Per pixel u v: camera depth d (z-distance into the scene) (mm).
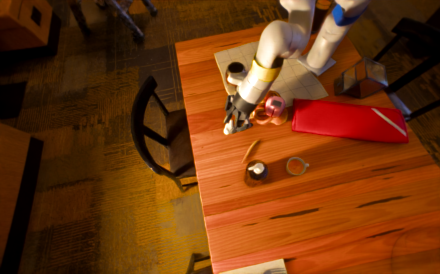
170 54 1932
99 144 1577
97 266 1242
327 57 800
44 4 1983
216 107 810
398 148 709
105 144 1575
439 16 1564
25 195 1378
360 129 711
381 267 573
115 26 2125
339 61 878
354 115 732
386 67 1757
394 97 1107
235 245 609
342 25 660
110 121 1658
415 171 676
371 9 2053
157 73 1844
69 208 1389
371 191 655
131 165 1496
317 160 704
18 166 1363
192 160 1010
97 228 1329
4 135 1325
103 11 2229
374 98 795
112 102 1734
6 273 1196
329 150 717
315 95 812
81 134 1620
